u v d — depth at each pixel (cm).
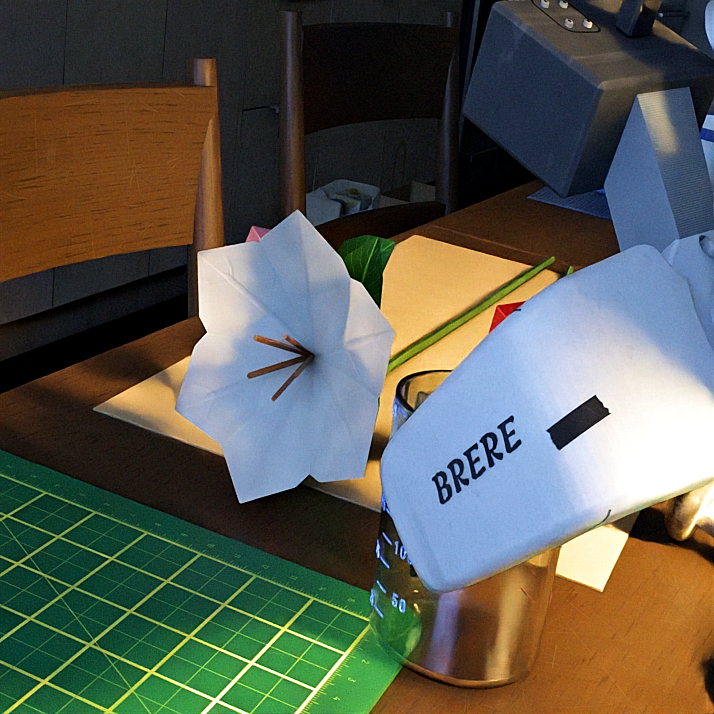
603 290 31.8
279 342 53.4
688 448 31.2
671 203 36.2
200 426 54.6
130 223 89.6
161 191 91.2
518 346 30.7
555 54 35.7
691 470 30.9
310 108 140.7
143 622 44.7
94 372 66.0
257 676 42.8
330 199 378.5
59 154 82.5
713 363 33.1
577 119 35.5
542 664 46.9
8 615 43.8
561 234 110.8
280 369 55.5
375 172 426.2
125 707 40.2
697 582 54.8
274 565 49.8
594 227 115.4
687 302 33.6
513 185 552.7
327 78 143.8
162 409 62.7
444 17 163.7
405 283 89.2
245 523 53.4
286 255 53.3
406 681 44.6
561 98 35.8
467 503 31.9
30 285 276.9
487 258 99.0
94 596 45.8
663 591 53.6
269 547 51.8
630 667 47.7
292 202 136.4
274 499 55.9
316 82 140.9
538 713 44.0
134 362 68.1
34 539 48.8
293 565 50.0
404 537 33.7
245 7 331.1
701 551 57.6
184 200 93.1
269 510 54.8
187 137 91.7
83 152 84.3
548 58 35.9
